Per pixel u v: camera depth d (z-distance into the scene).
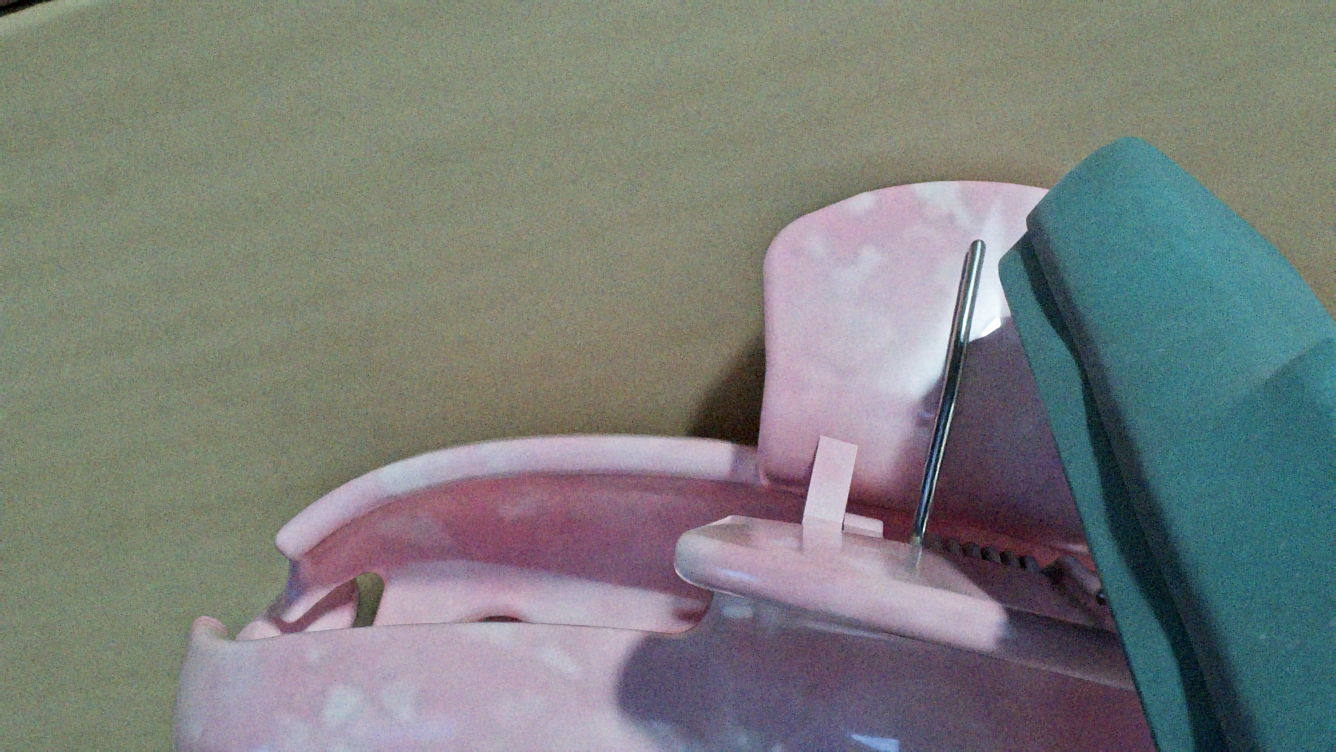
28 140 0.134
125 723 0.172
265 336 0.141
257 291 0.139
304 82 0.127
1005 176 0.122
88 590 0.162
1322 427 0.065
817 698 0.105
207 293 0.140
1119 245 0.090
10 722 0.175
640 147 0.125
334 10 0.123
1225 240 0.090
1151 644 0.067
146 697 0.169
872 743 0.104
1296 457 0.066
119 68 0.129
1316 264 0.121
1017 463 0.114
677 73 0.122
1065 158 0.120
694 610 0.137
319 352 0.141
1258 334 0.077
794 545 0.094
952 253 0.118
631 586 0.138
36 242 0.140
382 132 0.128
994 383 0.115
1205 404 0.073
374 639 0.111
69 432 0.151
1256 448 0.068
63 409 0.150
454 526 0.140
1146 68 0.115
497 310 0.136
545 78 0.124
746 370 0.135
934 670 0.106
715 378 0.136
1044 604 0.089
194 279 0.139
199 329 0.142
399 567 0.141
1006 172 0.122
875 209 0.119
